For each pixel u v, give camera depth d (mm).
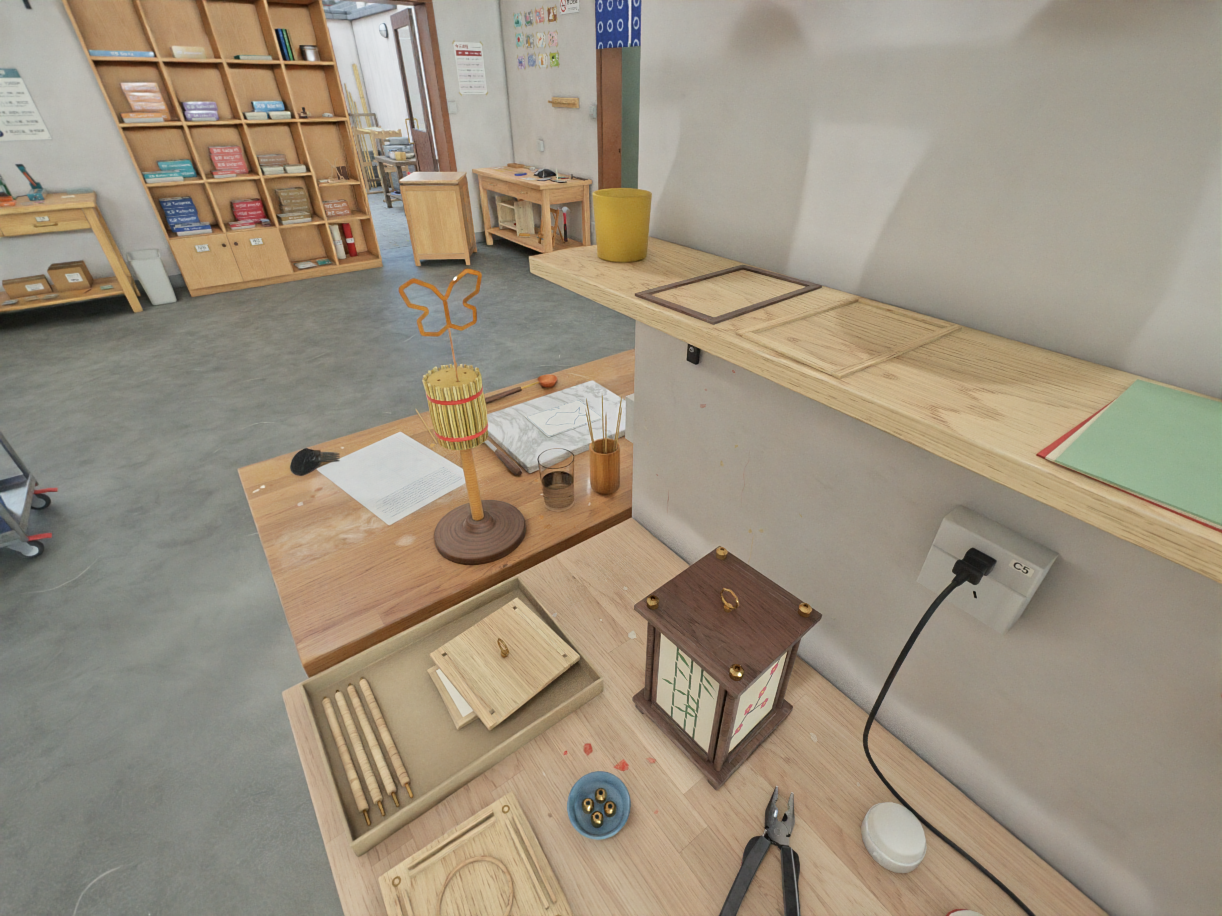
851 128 503
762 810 638
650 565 963
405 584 951
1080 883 578
